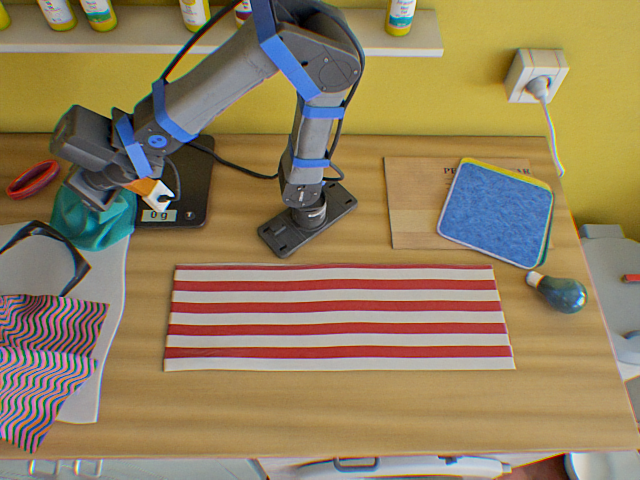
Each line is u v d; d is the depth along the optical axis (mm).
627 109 989
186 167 959
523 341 824
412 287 864
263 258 886
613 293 1170
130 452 720
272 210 937
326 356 798
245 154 1002
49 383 715
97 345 797
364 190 967
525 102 969
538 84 855
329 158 744
